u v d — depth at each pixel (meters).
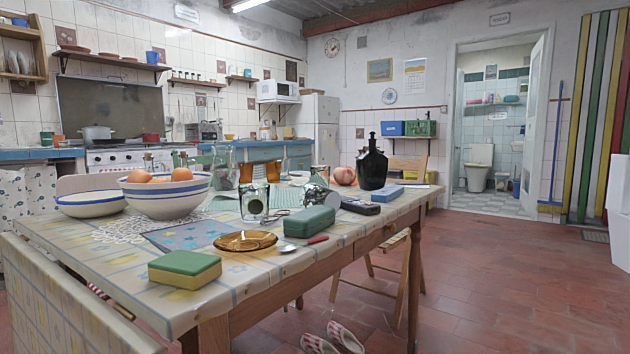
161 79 3.278
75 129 2.727
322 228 0.736
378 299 1.877
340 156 4.947
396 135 4.069
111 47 2.896
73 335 0.525
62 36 2.615
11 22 2.380
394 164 1.819
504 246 2.720
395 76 4.270
